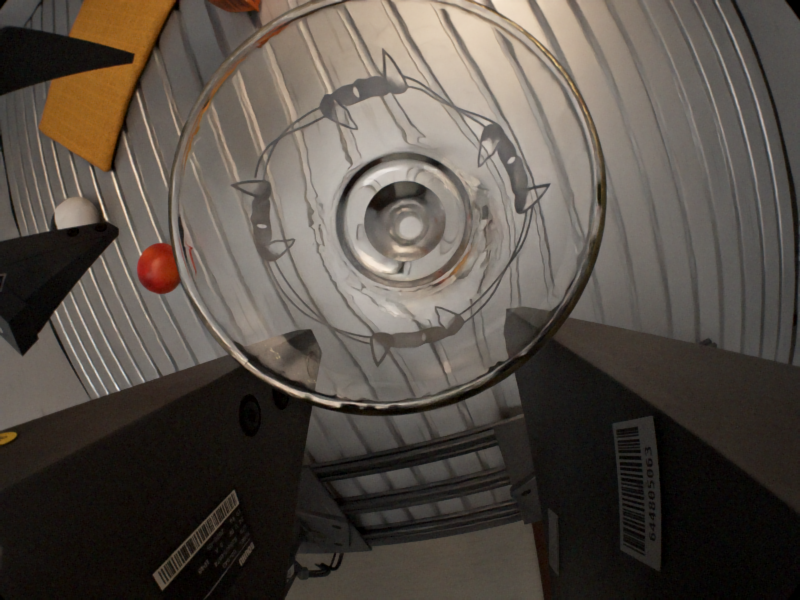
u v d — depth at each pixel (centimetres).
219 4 24.5
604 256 30.8
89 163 34.0
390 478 42.7
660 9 21.1
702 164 26.4
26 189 36.7
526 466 36.5
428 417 40.2
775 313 28.8
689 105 24.2
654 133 26.1
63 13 25.9
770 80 19.6
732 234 27.4
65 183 35.3
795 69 14.7
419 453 38.1
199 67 29.1
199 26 27.4
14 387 33.8
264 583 5.3
